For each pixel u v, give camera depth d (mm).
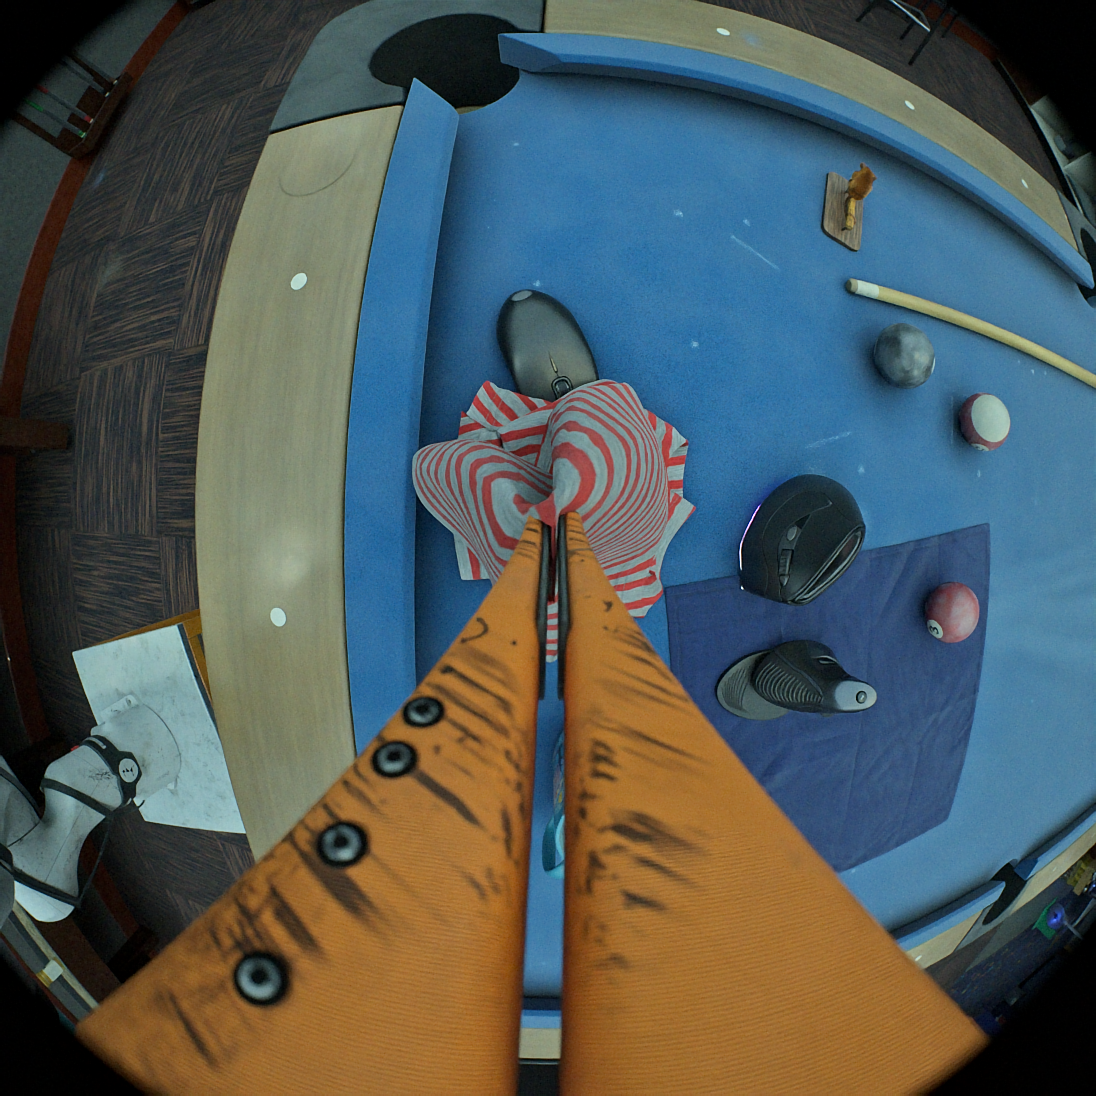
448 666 51
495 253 300
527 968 363
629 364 307
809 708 276
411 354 268
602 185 292
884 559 313
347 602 283
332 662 286
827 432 307
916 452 305
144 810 556
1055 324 279
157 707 529
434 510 234
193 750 534
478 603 324
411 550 283
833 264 292
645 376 307
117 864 1288
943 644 319
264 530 279
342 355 268
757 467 311
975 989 1426
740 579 311
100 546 1117
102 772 380
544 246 299
